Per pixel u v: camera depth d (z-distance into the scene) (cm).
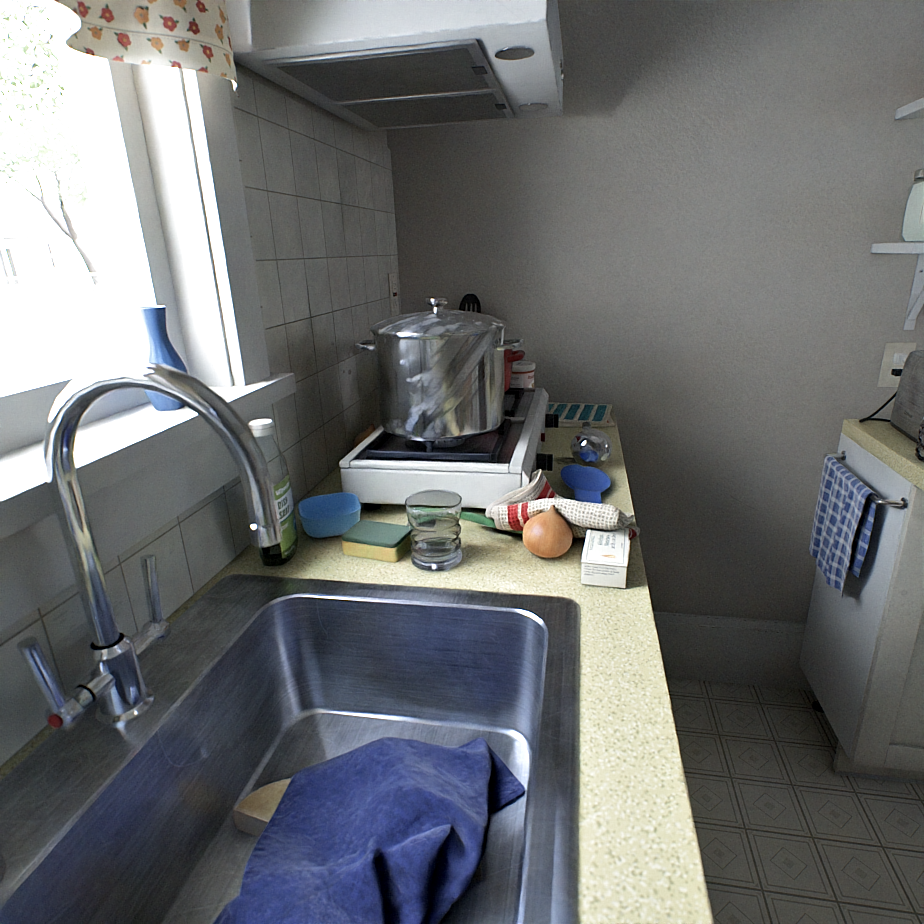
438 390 99.3
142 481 70.3
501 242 162.1
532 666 75.9
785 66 137.9
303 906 51.6
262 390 90.3
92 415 73.4
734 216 149.9
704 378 164.1
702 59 140.4
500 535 96.1
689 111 144.2
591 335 165.8
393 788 64.9
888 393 156.9
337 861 60.4
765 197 147.3
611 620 73.3
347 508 104.1
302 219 110.6
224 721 69.4
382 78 96.4
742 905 127.7
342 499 104.0
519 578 83.4
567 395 172.7
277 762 76.9
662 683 62.4
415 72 93.9
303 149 110.2
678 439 171.0
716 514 176.3
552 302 164.8
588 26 142.3
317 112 115.5
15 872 45.1
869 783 155.1
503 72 97.8
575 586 80.9
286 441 107.0
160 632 64.5
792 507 171.5
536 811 48.5
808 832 142.9
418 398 100.2
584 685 62.6
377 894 54.6
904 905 126.5
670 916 40.8
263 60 87.6
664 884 42.8
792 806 149.6
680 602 187.9
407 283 170.4
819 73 137.2
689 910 41.1
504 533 96.8
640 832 46.7
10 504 50.6
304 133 110.4
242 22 82.6
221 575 87.0
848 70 136.0
